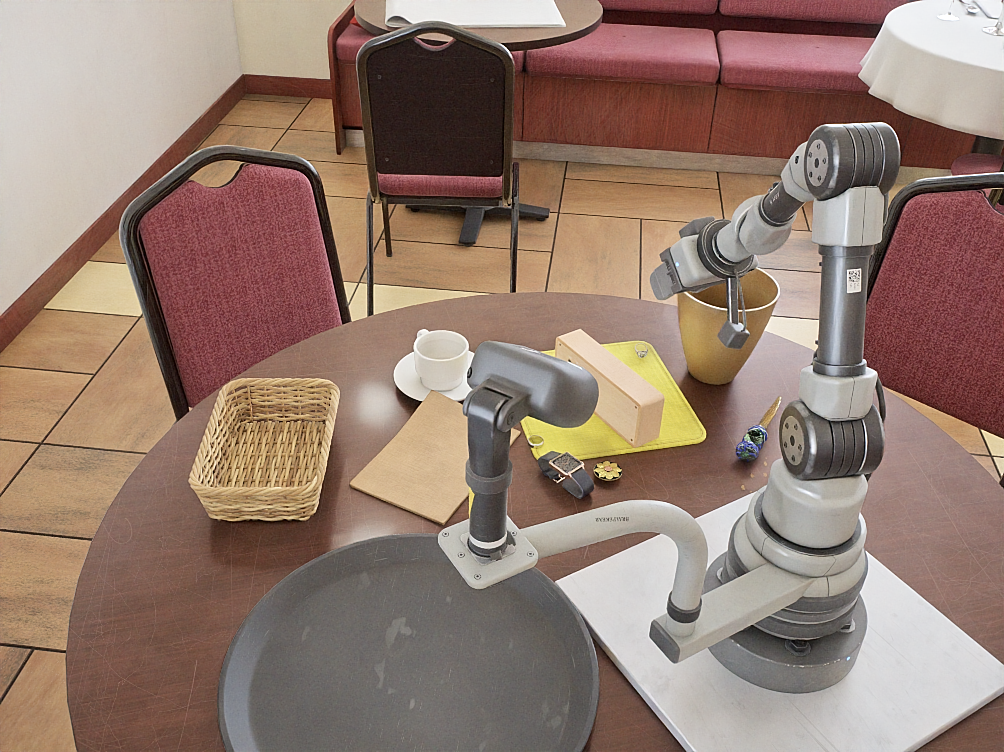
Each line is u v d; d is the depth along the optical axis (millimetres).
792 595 957
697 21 4076
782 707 1012
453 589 1150
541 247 3401
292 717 1006
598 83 3755
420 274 3233
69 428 2551
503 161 2628
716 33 4095
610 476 1305
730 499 1290
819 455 894
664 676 1040
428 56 2395
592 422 1410
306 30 4349
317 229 1859
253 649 1066
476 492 698
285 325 1865
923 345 1828
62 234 3110
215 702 1023
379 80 2449
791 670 1003
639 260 3342
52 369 2760
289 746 979
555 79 3765
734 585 954
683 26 4094
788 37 3851
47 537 2235
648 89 3745
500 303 1675
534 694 1035
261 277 1806
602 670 1065
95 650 1073
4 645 1992
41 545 2215
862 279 867
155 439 2523
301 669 1054
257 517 1227
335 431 1387
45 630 2022
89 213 3263
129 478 1298
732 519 1234
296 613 1116
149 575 1162
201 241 1711
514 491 1294
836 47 3751
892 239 1829
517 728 1001
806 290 3202
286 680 1042
